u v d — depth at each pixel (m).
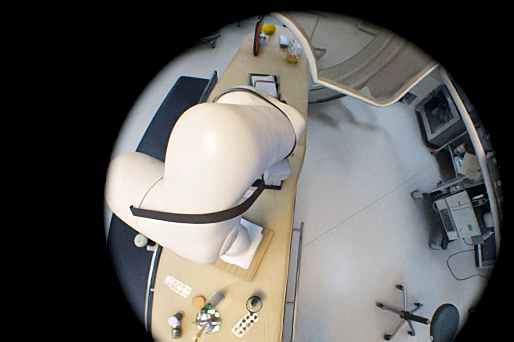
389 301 1.615
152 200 0.143
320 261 1.547
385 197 1.954
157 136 1.442
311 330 1.362
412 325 1.607
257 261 0.601
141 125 1.433
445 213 1.819
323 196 1.741
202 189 0.120
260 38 0.873
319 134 1.952
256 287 0.587
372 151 2.104
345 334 1.420
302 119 0.314
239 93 0.208
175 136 0.112
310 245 1.564
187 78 1.698
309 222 1.623
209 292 0.543
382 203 1.918
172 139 0.114
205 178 0.117
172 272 0.527
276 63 0.926
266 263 0.618
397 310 1.610
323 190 1.760
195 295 0.528
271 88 0.835
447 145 2.347
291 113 0.300
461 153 2.226
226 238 0.170
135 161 0.151
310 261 1.523
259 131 0.141
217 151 0.113
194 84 1.699
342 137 2.033
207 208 0.130
